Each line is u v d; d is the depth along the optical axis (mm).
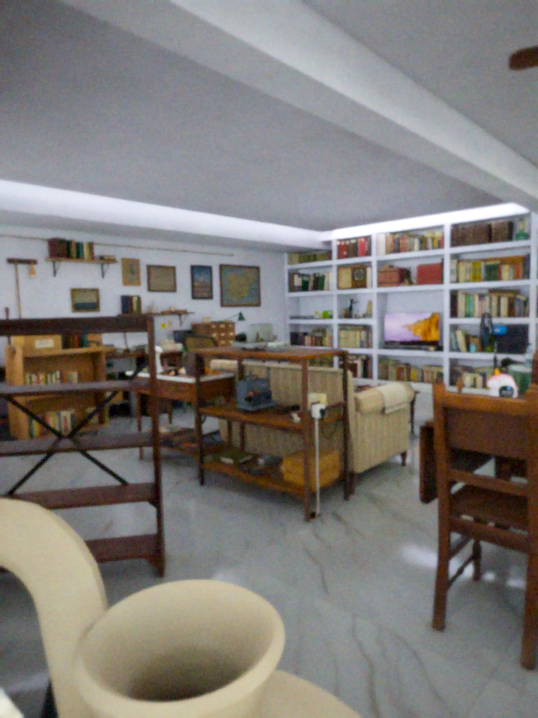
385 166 4200
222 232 6540
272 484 3090
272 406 3429
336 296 7972
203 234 6334
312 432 3479
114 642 139
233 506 3165
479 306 6497
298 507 3123
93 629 136
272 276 8440
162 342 6560
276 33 1932
